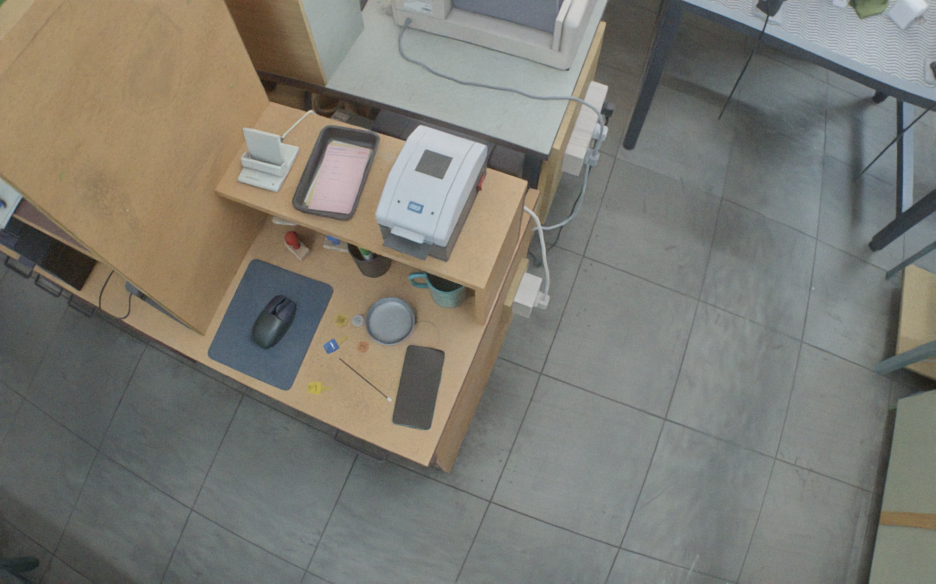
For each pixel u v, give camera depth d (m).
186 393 1.820
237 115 0.997
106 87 0.676
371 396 1.094
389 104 1.197
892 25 1.287
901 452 1.493
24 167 0.594
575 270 1.905
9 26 0.506
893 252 1.866
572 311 1.857
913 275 1.706
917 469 1.401
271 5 1.024
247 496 1.698
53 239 1.066
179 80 0.813
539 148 1.142
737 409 1.714
